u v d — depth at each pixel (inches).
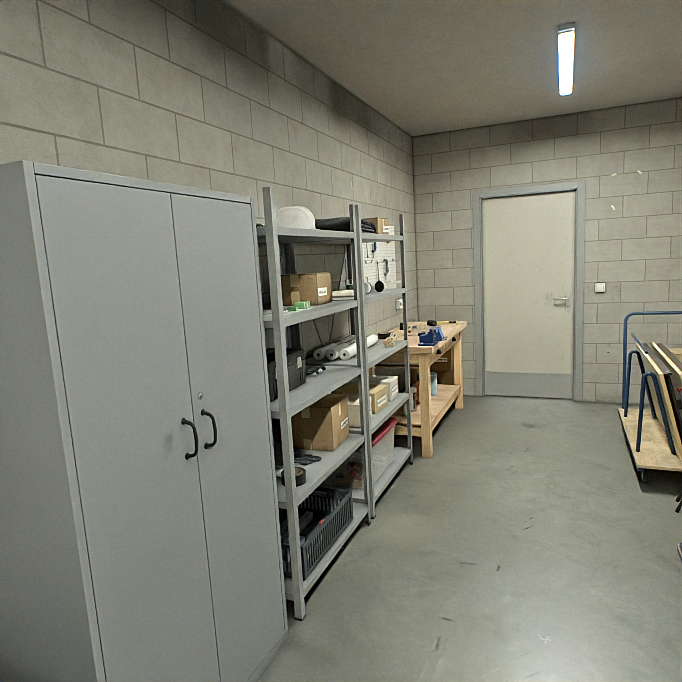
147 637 56.80
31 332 46.24
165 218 58.83
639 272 194.83
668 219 188.65
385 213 187.30
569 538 111.74
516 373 219.92
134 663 55.10
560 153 198.45
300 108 126.70
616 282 198.27
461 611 90.87
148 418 56.67
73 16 68.20
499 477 143.74
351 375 111.04
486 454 160.54
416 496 135.18
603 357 204.20
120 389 53.06
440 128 207.05
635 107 186.98
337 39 118.03
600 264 199.36
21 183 43.76
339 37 117.03
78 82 68.98
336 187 147.02
